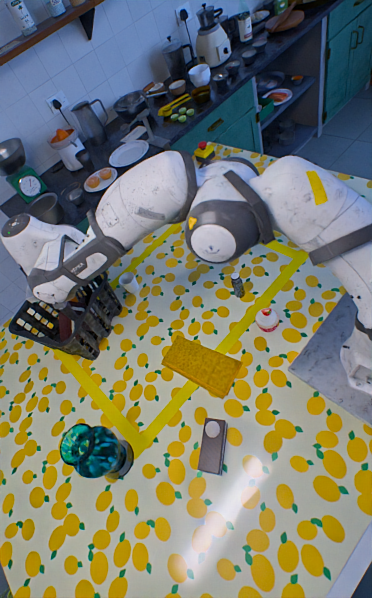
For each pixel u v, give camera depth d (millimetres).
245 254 1128
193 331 1012
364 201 462
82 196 1499
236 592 636
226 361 910
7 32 1449
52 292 640
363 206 454
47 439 950
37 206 1517
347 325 857
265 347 910
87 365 1059
